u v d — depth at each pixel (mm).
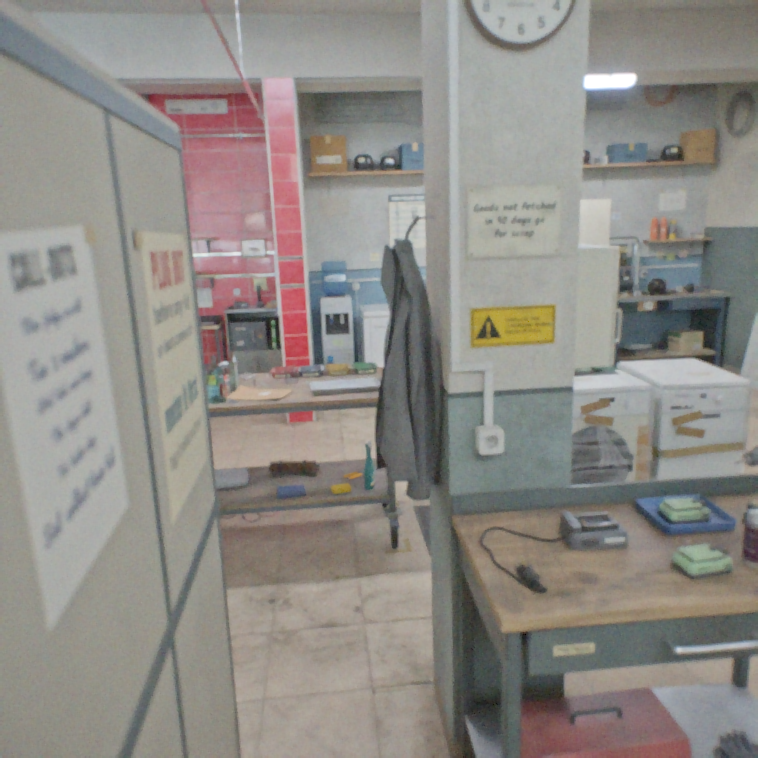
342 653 2625
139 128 1195
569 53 1619
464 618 1892
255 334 6606
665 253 7267
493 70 1610
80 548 796
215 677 1630
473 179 1665
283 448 5069
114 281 997
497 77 1615
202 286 6842
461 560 1851
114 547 932
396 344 1882
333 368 3834
